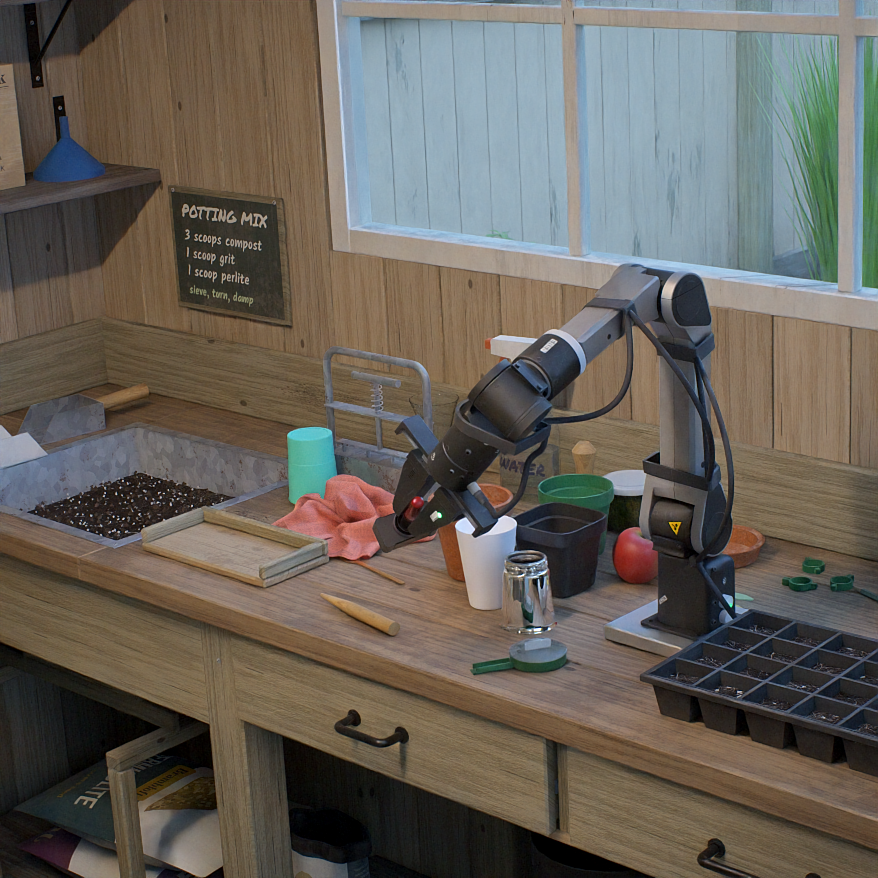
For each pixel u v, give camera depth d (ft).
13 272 11.288
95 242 11.681
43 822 11.668
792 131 23.695
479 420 6.885
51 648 9.540
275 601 8.384
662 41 21.537
